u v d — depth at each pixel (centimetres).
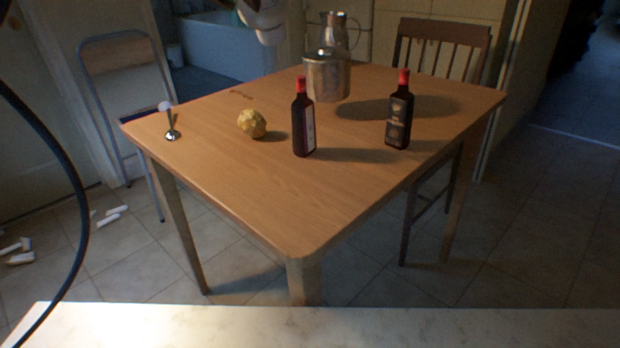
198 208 180.0
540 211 166.3
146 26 181.2
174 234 164.1
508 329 54.5
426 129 83.8
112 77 178.8
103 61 164.9
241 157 76.3
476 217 164.8
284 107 99.2
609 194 174.6
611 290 127.3
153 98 198.6
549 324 54.9
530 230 155.8
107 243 160.7
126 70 182.5
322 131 85.3
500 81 155.9
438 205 173.6
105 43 170.7
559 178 188.2
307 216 58.6
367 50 230.7
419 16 199.6
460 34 128.7
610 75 322.7
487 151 174.8
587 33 335.3
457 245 150.2
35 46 159.2
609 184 181.6
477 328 55.0
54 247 159.9
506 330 54.4
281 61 262.4
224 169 72.4
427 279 135.8
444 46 196.8
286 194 64.1
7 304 133.8
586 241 148.5
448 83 110.2
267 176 69.5
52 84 169.4
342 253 149.4
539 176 190.6
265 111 97.4
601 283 130.1
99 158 187.5
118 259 151.9
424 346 52.9
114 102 184.0
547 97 284.0
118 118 171.8
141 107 195.5
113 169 194.7
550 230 155.2
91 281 142.0
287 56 258.9
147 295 135.1
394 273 139.0
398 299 128.8
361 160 73.0
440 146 76.6
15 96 23.6
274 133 85.5
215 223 169.5
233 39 328.7
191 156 77.7
